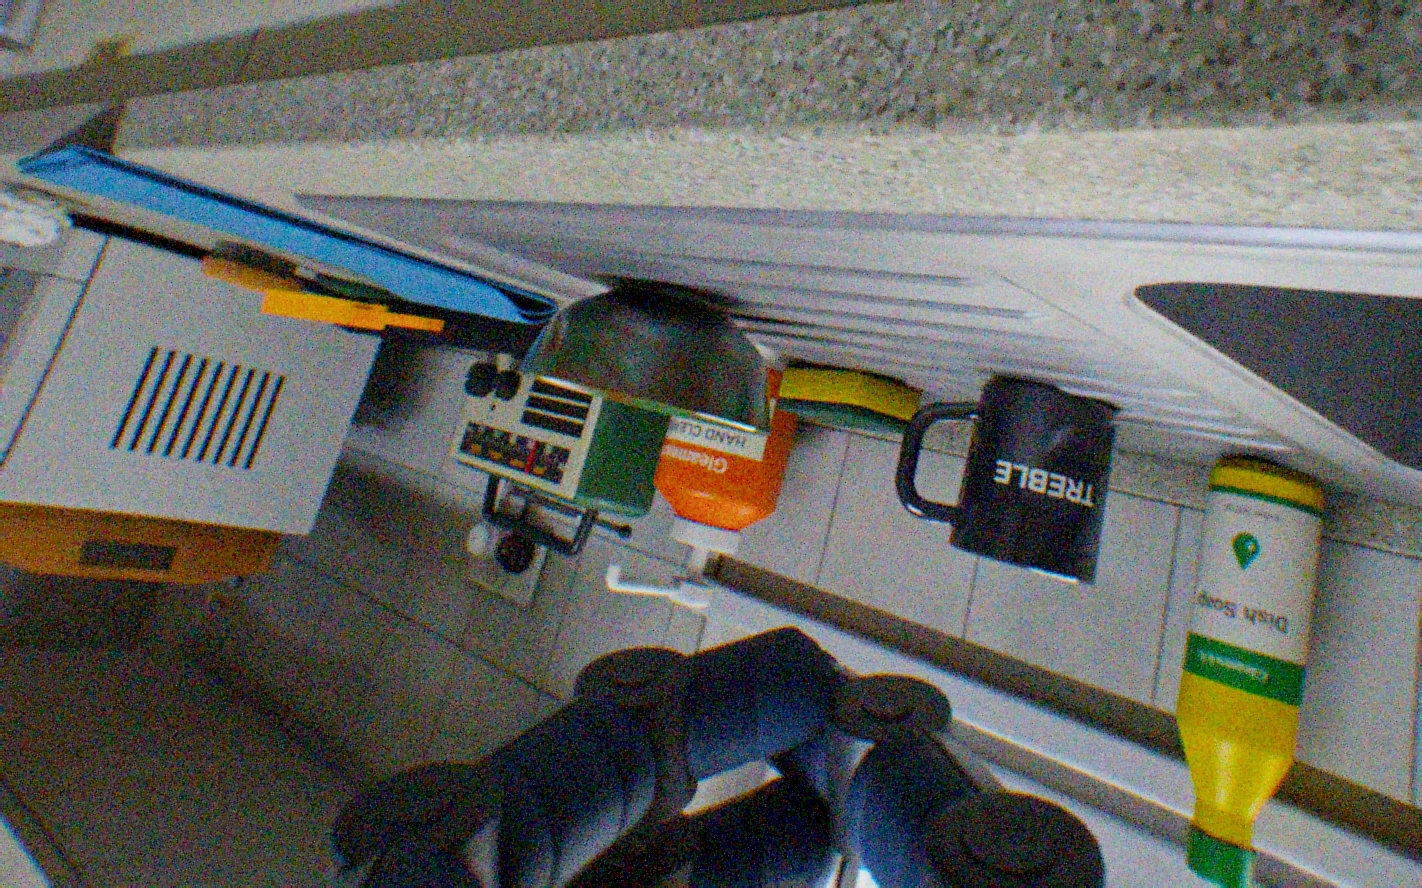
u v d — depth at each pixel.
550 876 0.132
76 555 1.115
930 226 0.318
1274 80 0.200
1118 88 0.220
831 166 0.295
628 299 0.610
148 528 1.156
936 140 0.252
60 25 0.913
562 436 0.985
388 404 1.492
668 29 0.330
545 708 1.104
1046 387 0.622
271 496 1.217
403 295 0.927
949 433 0.909
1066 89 0.228
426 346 1.485
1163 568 0.771
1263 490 0.654
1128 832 0.804
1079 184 0.257
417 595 1.301
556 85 0.358
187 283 1.156
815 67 0.280
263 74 0.590
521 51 0.380
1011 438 0.617
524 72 0.374
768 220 0.364
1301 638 0.637
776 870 0.158
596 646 1.089
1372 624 0.683
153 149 0.589
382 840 0.122
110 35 0.809
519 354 0.986
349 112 0.451
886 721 0.160
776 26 0.296
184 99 0.586
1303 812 0.658
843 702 0.165
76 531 1.115
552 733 0.140
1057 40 0.234
